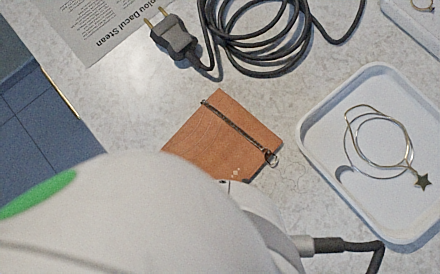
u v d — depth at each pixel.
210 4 0.358
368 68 0.323
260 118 0.336
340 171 0.313
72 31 0.372
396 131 0.318
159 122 0.343
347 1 0.353
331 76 0.338
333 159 0.318
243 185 0.193
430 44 0.325
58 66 0.365
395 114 0.322
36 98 1.194
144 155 0.082
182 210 0.065
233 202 0.082
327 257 0.305
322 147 0.321
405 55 0.337
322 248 0.172
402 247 0.301
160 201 0.065
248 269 0.066
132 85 0.354
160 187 0.069
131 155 0.081
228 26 0.353
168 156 0.084
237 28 0.357
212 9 0.355
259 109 0.337
